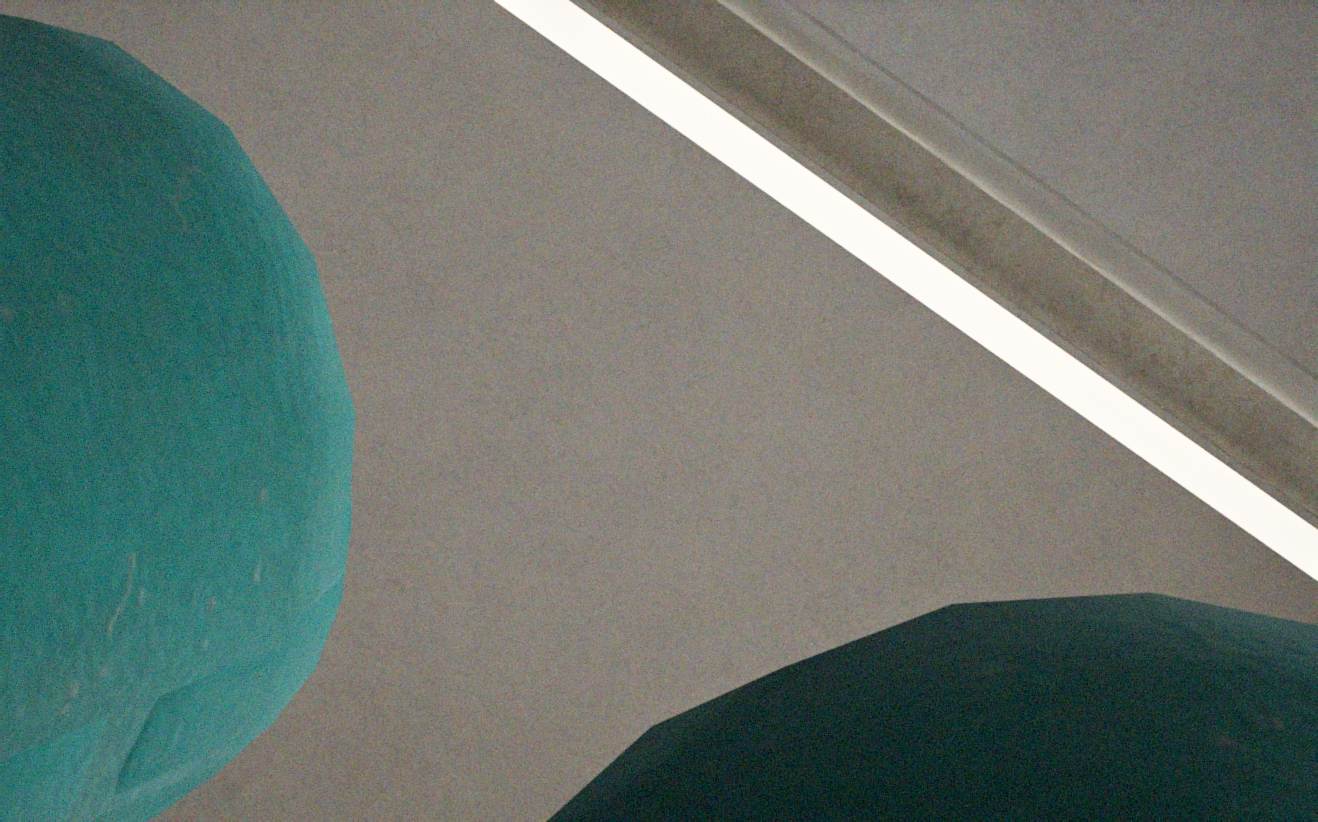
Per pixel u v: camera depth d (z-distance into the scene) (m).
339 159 2.936
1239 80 2.760
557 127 2.886
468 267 2.961
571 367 2.987
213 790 3.263
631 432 3.006
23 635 0.070
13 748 0.071
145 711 0.076
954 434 2.951
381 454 3.061
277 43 2.896
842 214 2.220
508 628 3.121
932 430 2.953
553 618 3.108
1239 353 2.213
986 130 2.818
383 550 3.107
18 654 0.070
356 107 2.910
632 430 3.005
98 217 0.075
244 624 0.077
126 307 0.074
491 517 3.071
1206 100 2.773
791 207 2.225
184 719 0.077
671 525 3.042
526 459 3.037
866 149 2.227
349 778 3.228
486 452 3.041
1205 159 2.796
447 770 3.204
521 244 2.942
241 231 0.078
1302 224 2.807
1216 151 2.791
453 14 2.856
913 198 2.237
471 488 3.061
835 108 2.218
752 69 2.216
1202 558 2.962
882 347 2.925
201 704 0.078
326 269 2.986
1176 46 2.757
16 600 0.070
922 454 2.965
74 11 2.917
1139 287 2.204
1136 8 2.748
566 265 2.943
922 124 2.181
